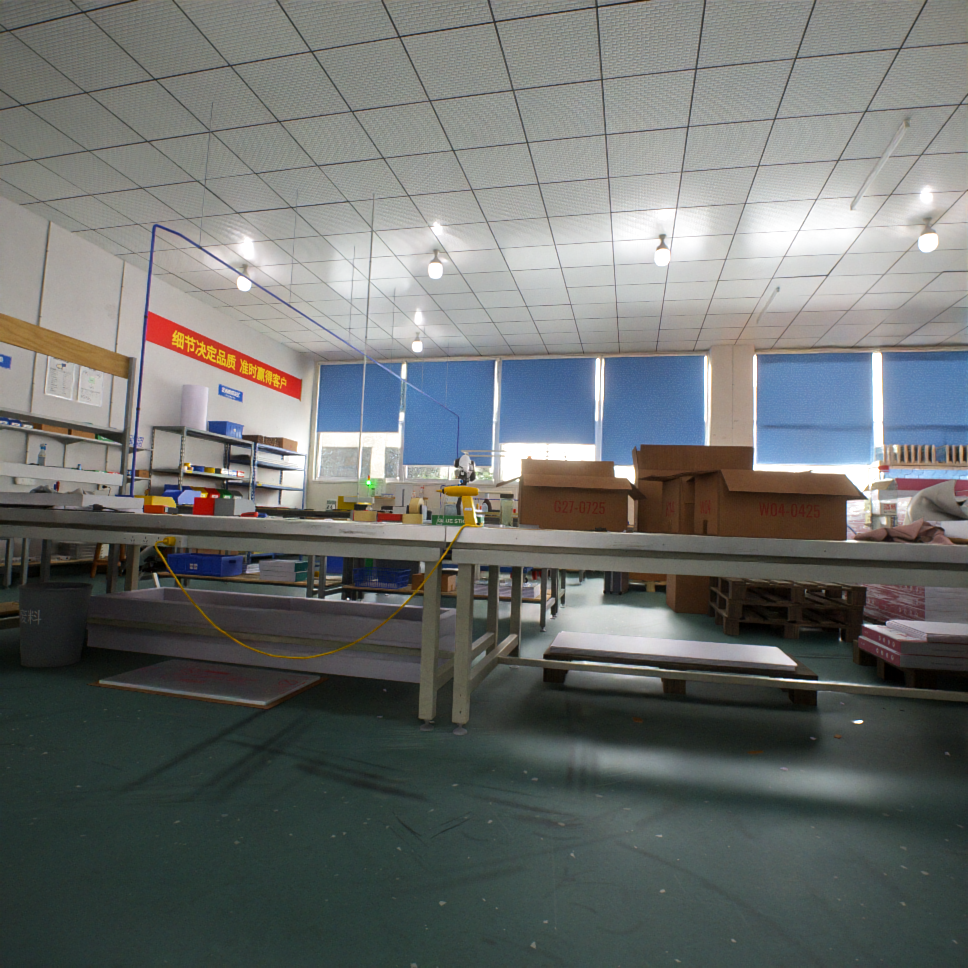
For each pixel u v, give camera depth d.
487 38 3.702
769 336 9.207
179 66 4.005
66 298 6.490
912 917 1.149
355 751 1.931
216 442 8.986
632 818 1.545
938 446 9.140
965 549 1.771
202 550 8.132
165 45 3.817
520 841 1.414
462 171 5.173
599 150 4.801
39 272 6.170
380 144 4.828
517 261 6.937
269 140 4.812
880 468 2.363
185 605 3.077
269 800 1.567
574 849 1.386
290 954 1.006
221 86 4.195
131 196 5.727
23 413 3.165
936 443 9.149
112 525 2.469
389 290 7.966
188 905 1.121
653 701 2.619
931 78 3.823
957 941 1.076
